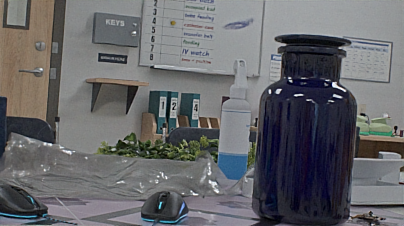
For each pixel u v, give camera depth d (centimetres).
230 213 76.8
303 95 71.5
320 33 518.0
